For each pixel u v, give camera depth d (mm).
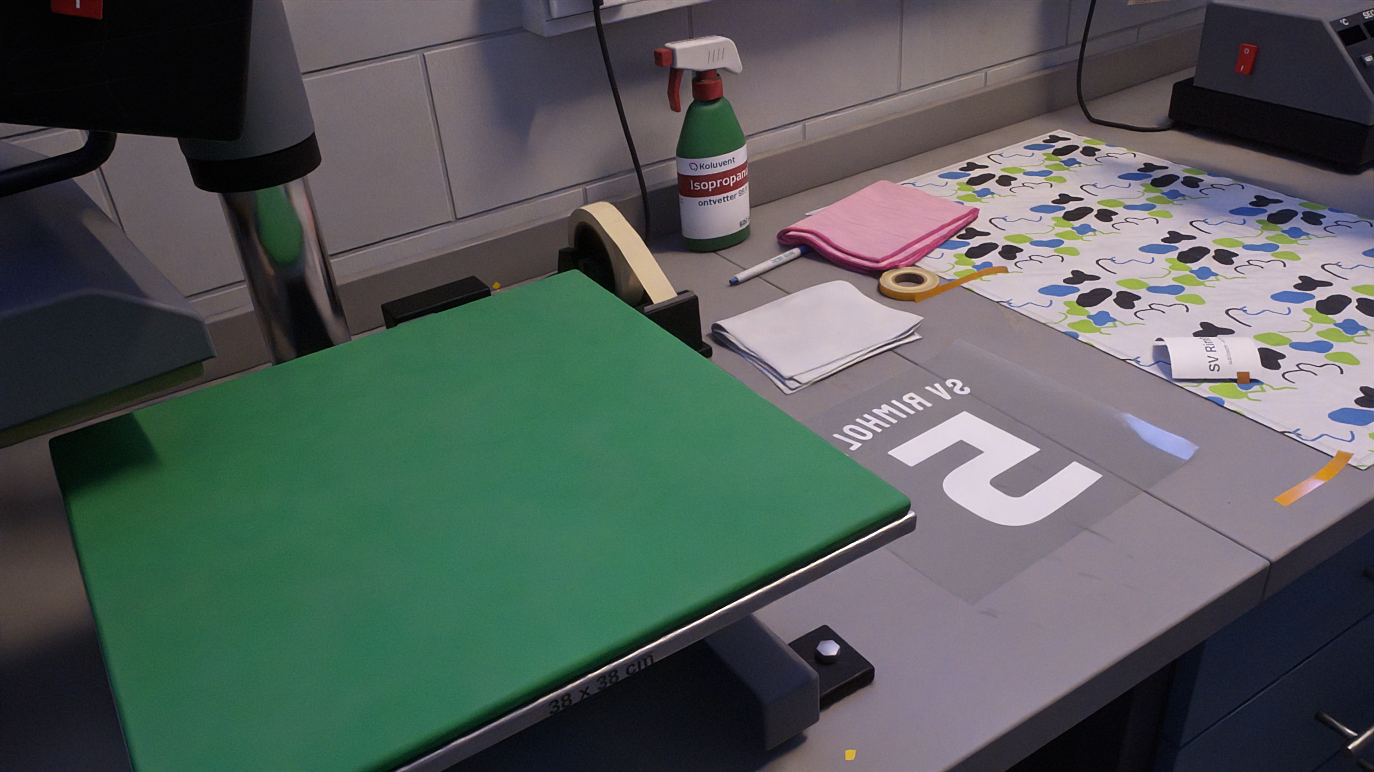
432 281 1163
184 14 523
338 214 1101
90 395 597
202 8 527
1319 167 1325
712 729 663
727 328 1062
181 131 543
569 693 490
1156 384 948
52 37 494
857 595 753
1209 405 914
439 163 1135
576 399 680
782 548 544
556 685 488
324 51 1028
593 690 499
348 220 1109
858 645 713
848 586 761
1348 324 1006
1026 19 1496
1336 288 1065
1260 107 1358
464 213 1174
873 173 1420
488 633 509
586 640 500
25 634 785
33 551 868
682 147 1192
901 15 1378
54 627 789
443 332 770
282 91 748
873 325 1060
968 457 877
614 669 500
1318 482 817
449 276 1172
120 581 562
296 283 818
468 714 469
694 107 1178
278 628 523
